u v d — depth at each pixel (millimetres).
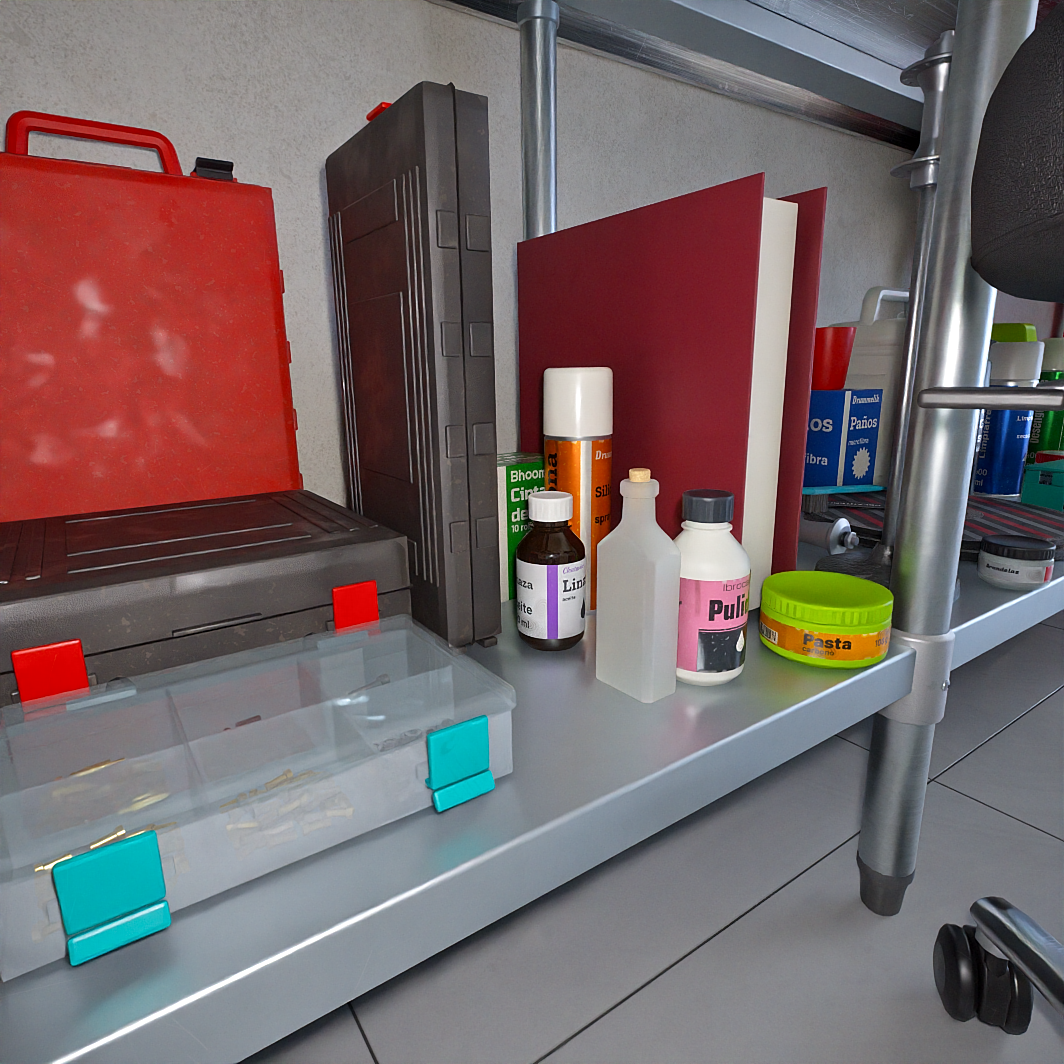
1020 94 171
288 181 684
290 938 241
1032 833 635
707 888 575
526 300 656
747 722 382
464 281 421
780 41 839
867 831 534
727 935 527
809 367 494
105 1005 217
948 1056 433
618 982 489
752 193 434
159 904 234
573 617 475
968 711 858
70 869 217
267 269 614
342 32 687
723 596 406
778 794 699
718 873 592
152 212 556
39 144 570
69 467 556
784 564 536
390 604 464
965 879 580
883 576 574
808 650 445
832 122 1127
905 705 489
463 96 400
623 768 340
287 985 238
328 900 259
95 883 222
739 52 858
